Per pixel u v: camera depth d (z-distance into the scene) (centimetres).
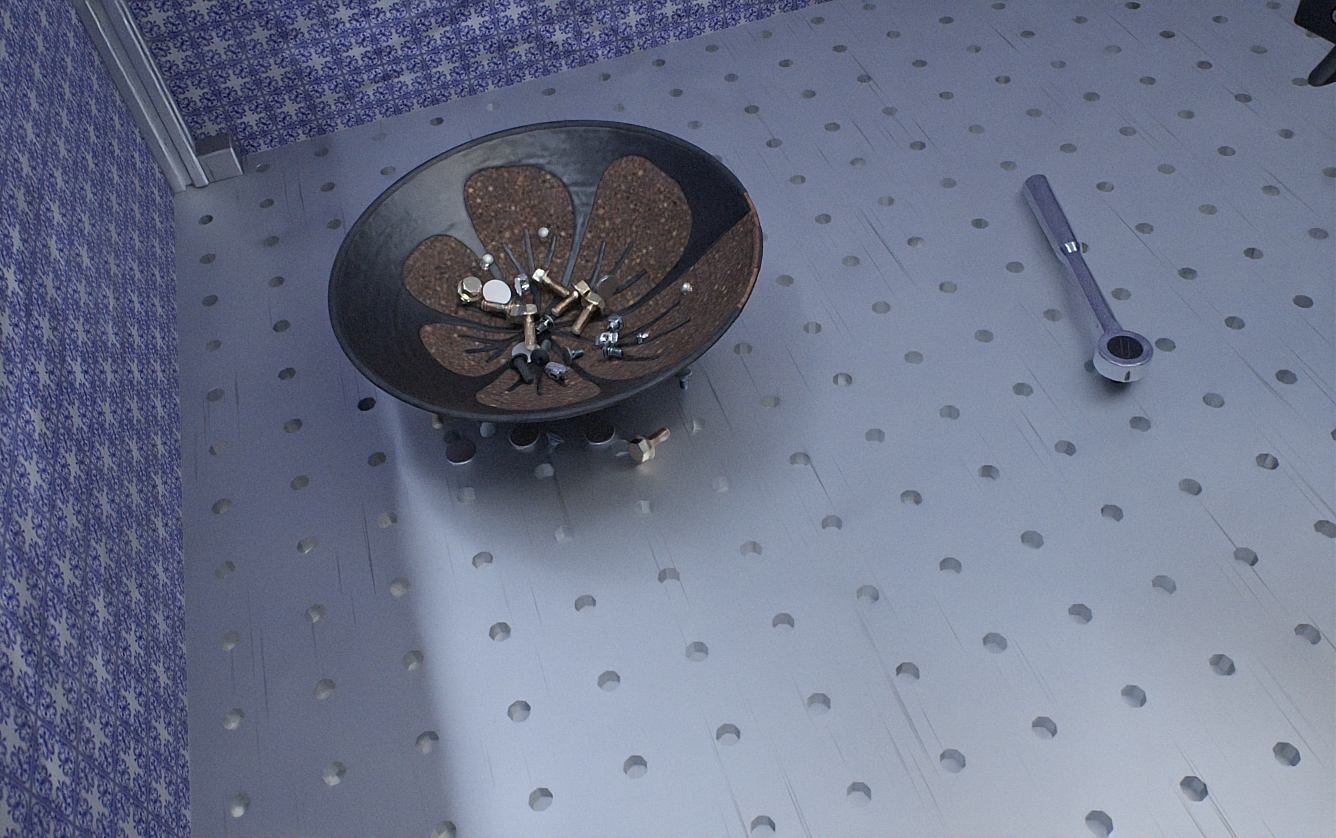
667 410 72.3
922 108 90.3
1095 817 54.0
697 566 64.4
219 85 90.6
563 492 68.8
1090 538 63.0
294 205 90.4
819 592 62.5
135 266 76.5
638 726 58.5
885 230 81.3
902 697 58.0
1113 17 95.9
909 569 62.9
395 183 75.5
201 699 62.1
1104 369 68.3
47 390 55.8
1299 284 73.8
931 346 73.5
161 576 63.9
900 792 54.9
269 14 87.7
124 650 55.7
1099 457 66.5
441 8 91.6
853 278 78.4
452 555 66.7
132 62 84.3
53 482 53.3
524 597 64.3
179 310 83.5
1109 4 97.2
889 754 56.1
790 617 61.9
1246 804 52.8
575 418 72.6
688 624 62.0
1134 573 61.3
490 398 68.4
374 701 61.0
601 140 77.8
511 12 93.6
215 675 63.0
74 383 59.5
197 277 85.8
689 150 75.0
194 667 63.5
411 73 94.9
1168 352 71.2
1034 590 61.2
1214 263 75.8
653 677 60.2
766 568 63.9
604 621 62.7
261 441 74.1
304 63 91.4
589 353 73.8
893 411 70.3
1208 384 69.2
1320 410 67.1
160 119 88.2
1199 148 83.7
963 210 81.8
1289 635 58.1
